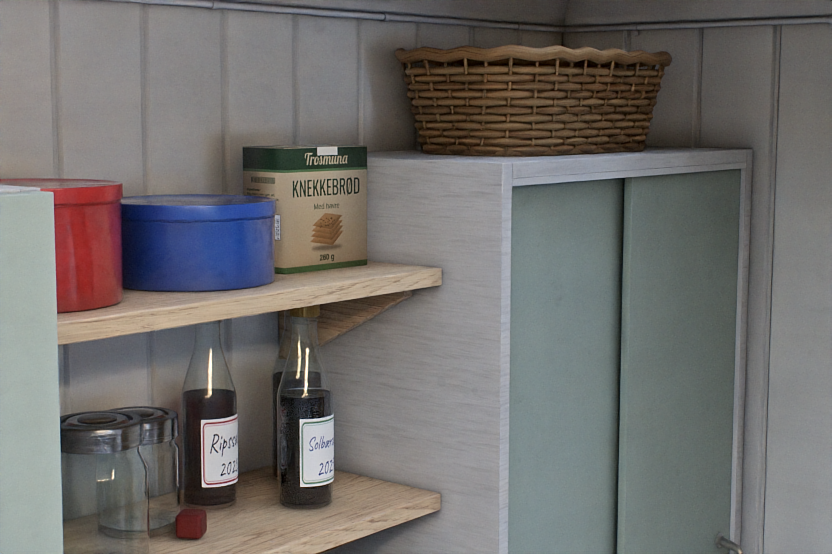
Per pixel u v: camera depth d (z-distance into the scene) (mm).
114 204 1289
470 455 1600
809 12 1918
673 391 1885
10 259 1036
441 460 1627
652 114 1916
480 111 1708
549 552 1717
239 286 1406
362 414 1698
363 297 1499
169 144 1589
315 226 1558
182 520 1446
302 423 1543
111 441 1314
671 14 2046
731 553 2053
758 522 2049
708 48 2027
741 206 1992
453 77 1719
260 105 1694
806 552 2004
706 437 1969
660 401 1860
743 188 1988
